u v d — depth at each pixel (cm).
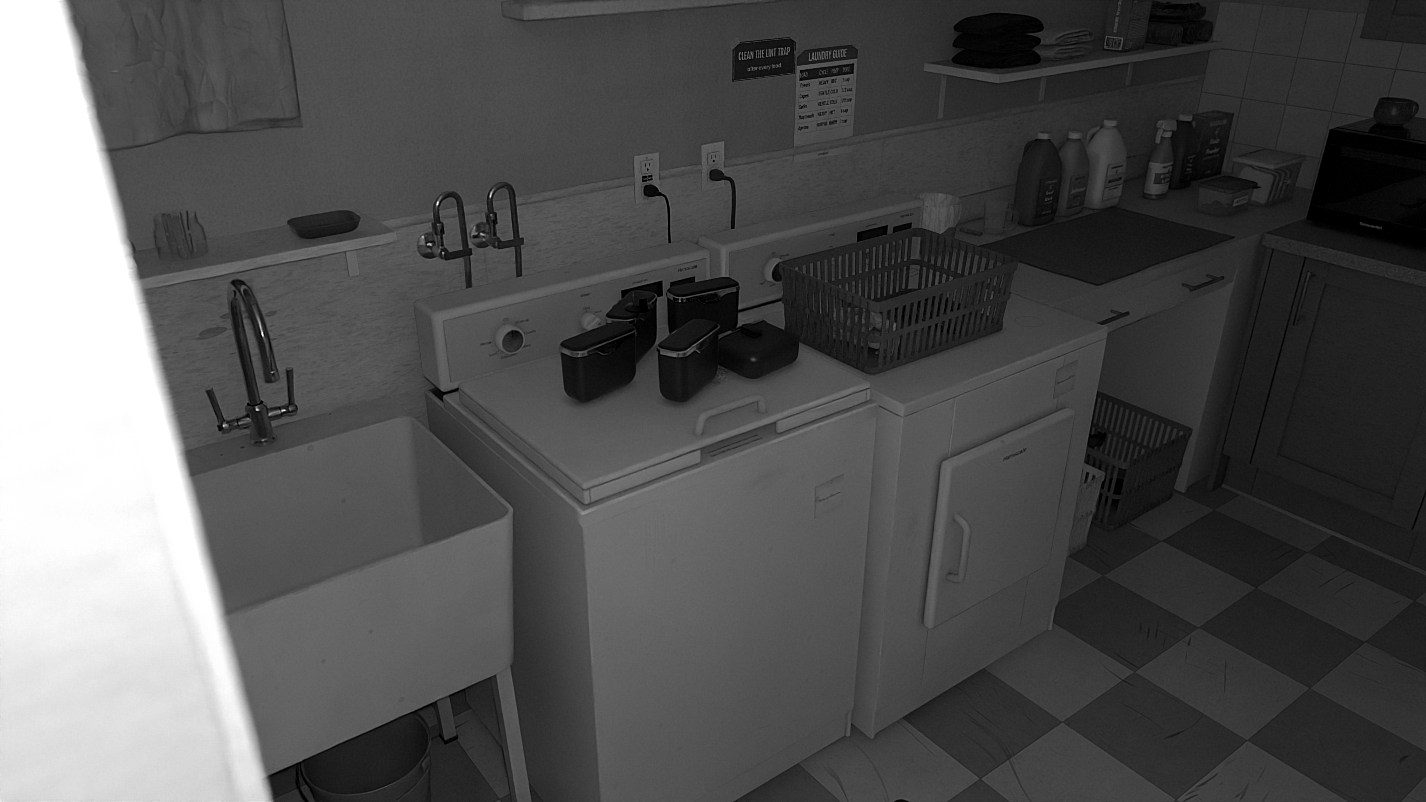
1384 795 236.0
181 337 197.2
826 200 285.5
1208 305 328.0
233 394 207.1
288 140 196.0
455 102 212.8
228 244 190.4
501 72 216.3
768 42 254.3
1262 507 345.0
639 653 193.2
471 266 228.3
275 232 196.9
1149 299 292.4
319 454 207.4
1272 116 360.7
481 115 217.1
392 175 210.4
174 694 49.5
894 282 258.6
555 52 222.0
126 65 162.3
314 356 214.3
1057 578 274.7
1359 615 294.1
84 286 41.0
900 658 241.7
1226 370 342.2
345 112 200.4
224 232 195.1
